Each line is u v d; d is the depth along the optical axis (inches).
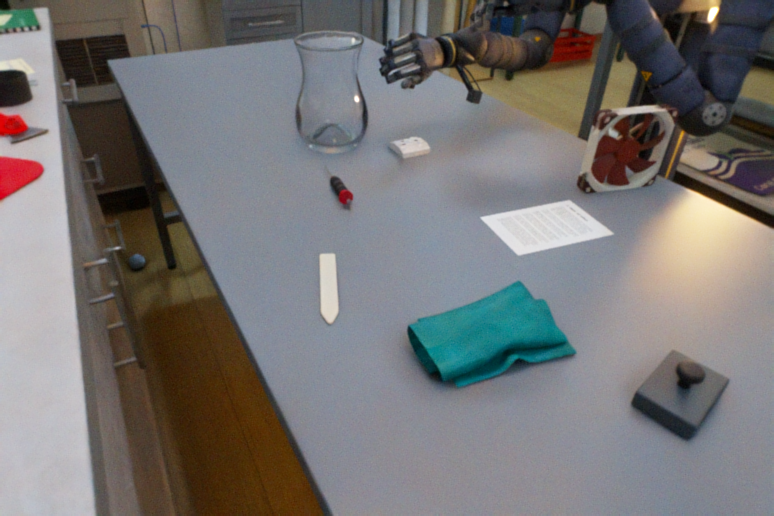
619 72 157.68
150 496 31.18
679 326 25.40
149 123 45.19
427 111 48.34
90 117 76.30
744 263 29.67
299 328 24.96
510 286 24.86
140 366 32.78
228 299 26.60
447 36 40.95
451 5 137.02
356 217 33.15
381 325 25.20
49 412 13.06
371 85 54.16
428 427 20.56
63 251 18.61
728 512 17.93
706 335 24.92
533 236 31.61
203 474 50.39
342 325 25.16
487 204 34.68
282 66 59.16
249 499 48.43
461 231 31.99
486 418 20.93
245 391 58.54
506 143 42.72
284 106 48.92
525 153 41.20
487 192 36.01
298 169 38.47
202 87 52.99
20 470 11.79
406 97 51.34
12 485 11.50
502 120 46.77
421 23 135.23
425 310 26.11
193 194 35.27
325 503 18.10
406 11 139.92
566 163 39.84
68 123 52.69
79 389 13.65
